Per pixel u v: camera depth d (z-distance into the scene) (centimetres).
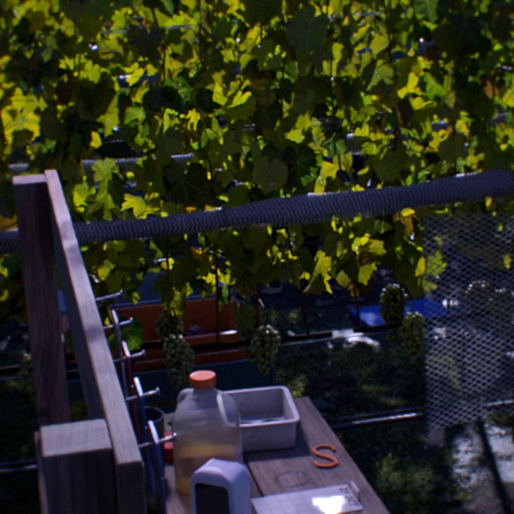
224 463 189.4
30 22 281.2
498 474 404.3
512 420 426.7
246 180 299.6
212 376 211.3
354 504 205.7
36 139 499.3
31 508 397.9
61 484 105.8
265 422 226.8
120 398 117.0
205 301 423.9
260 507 206.4
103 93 289.1
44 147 289.0
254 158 289.3
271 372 390.4
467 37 293.3
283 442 228.5
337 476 217.0
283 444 228.6
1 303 294.8
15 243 273.2
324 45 295.8
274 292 607.6
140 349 314.7
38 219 222.8
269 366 313.7
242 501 188.4
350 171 303.9
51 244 224.5
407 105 309.8
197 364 390.5
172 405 385.8
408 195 290.1
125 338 306.3
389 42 309.6
